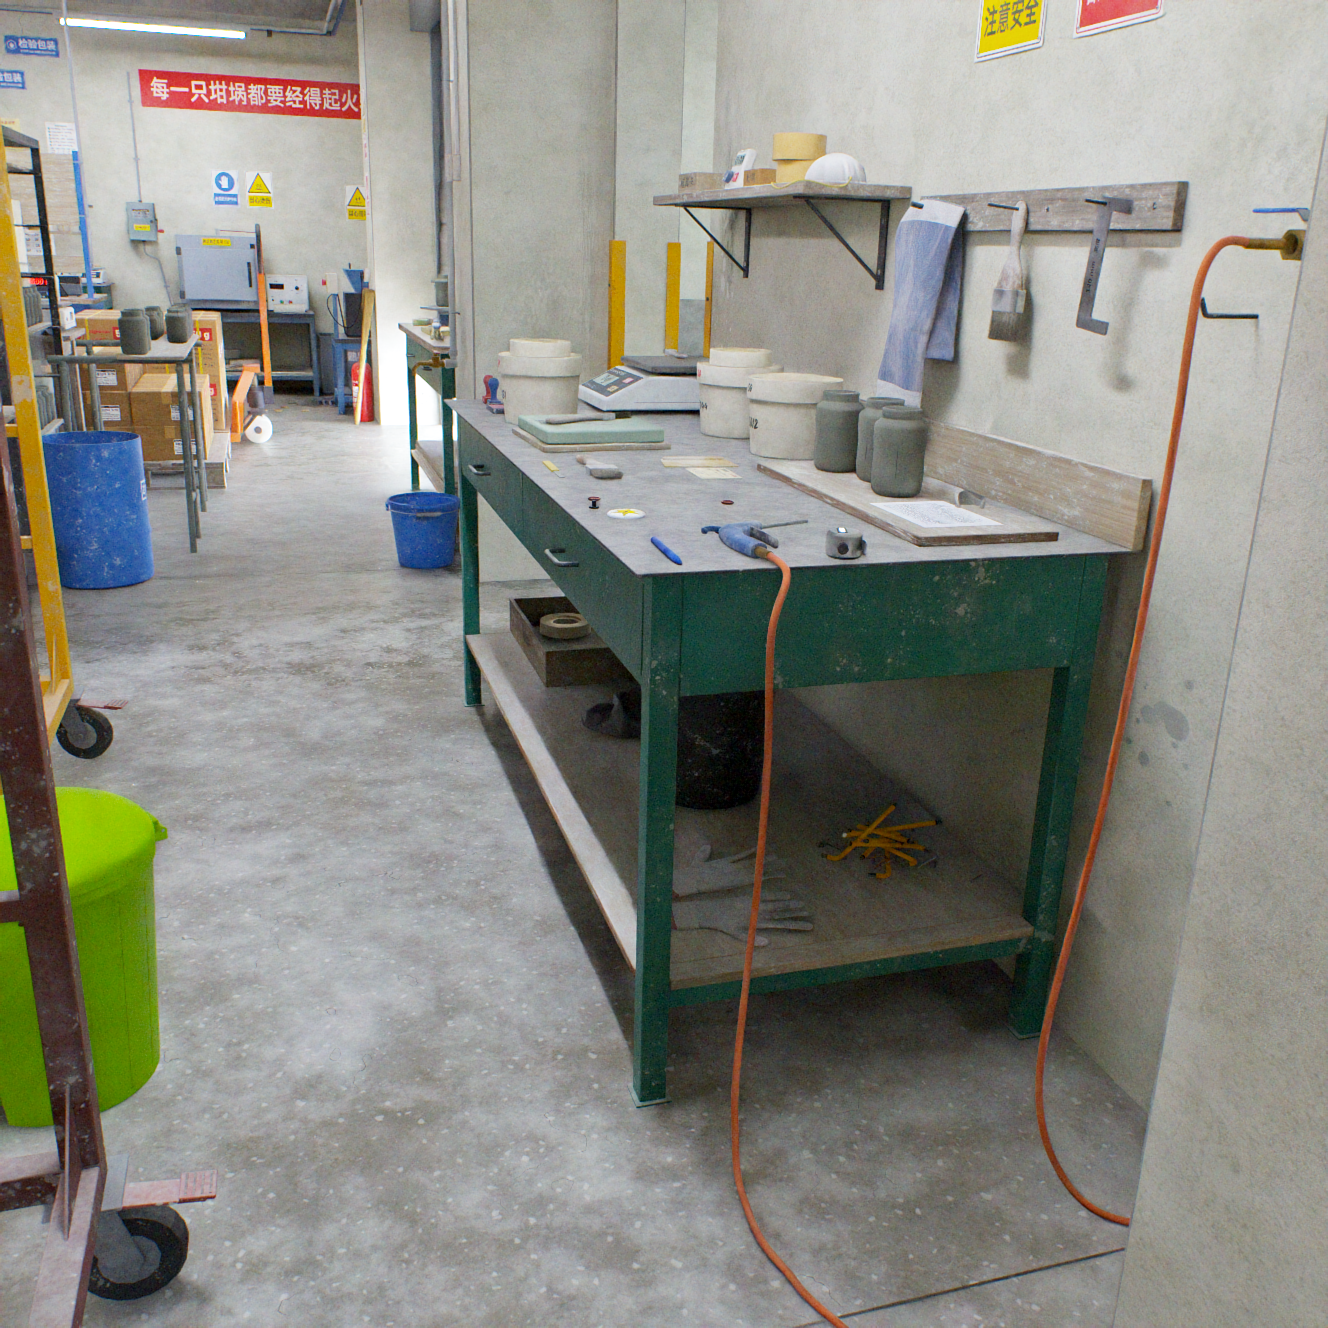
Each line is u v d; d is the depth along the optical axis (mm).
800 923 1900
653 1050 1787
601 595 1824
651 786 1654
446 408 4874
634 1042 1814
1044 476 1918
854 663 1689
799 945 1860
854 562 1612
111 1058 1744
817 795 2376
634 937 1866
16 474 4055
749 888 2021
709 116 5797
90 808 1727
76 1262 1246
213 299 9346
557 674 2904
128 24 8358
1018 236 1934
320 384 10377
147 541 4420
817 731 2695
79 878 1626
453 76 4254
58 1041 1319
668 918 1726
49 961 1289
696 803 2292
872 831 2162
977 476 2102
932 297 2142
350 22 9005
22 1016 1656
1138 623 1404
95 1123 1367
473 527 3200
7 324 2609
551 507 2121
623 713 2651
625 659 1729
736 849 2151
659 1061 1796
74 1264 1244
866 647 1687
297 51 9581
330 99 9748
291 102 9675
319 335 9955
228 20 9383
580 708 2784
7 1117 1720
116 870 1667
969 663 1744
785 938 1877
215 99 9516
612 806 2301
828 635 1663
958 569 1692
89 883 1635
